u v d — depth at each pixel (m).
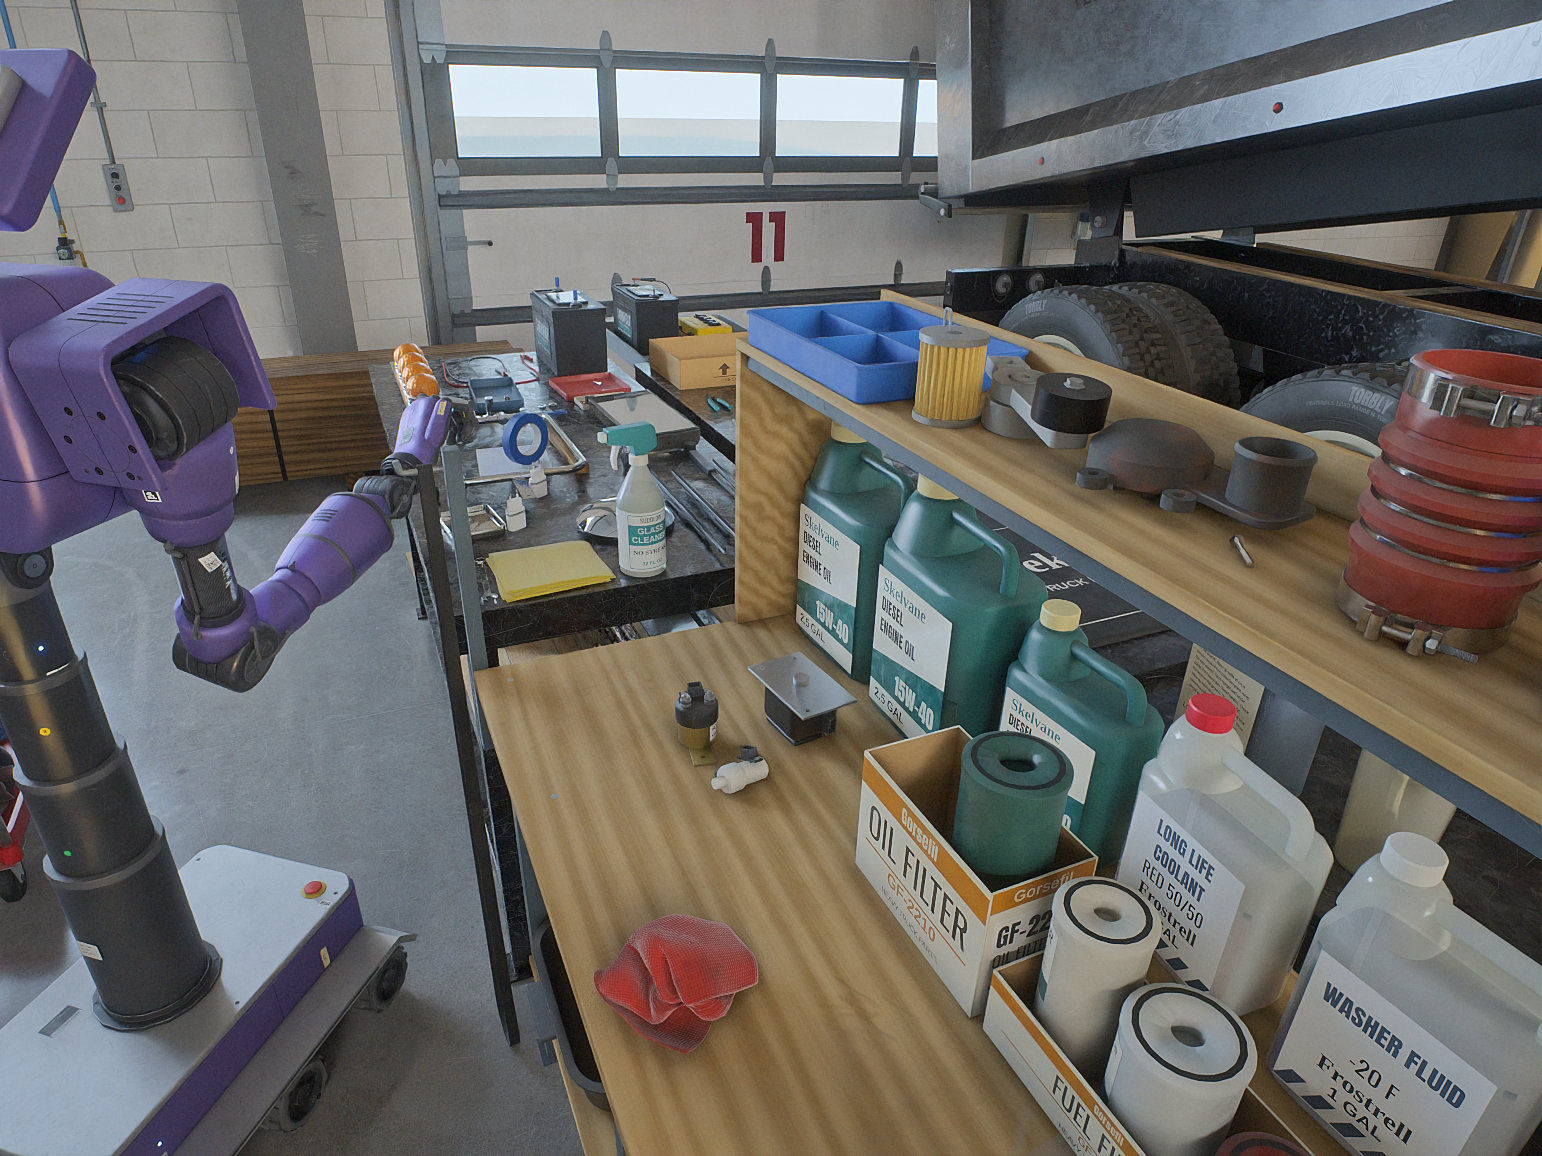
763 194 5.588
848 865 1.172
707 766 1.339
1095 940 0.826
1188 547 0.819
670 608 1.821
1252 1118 0.819
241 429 4.248
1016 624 1.238
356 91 4.642
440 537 1.427
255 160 4.591
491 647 1.701
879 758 1.111
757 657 1.601
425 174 4.830
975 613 1.206
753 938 1.067
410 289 5.123
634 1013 0.967
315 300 4.514
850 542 1.452
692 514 1.987
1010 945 0.952
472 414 2.042
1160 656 1.574
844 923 1.089
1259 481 0.818
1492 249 8.106
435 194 4.883
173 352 1.119
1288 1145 0.750
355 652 3.257
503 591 1.713
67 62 1.156
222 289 1.138
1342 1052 0.836
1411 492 0.642
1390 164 3.318
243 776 2.657
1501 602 0.646
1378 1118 0.815
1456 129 3.089
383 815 2.530
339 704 2.980
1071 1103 0.845
